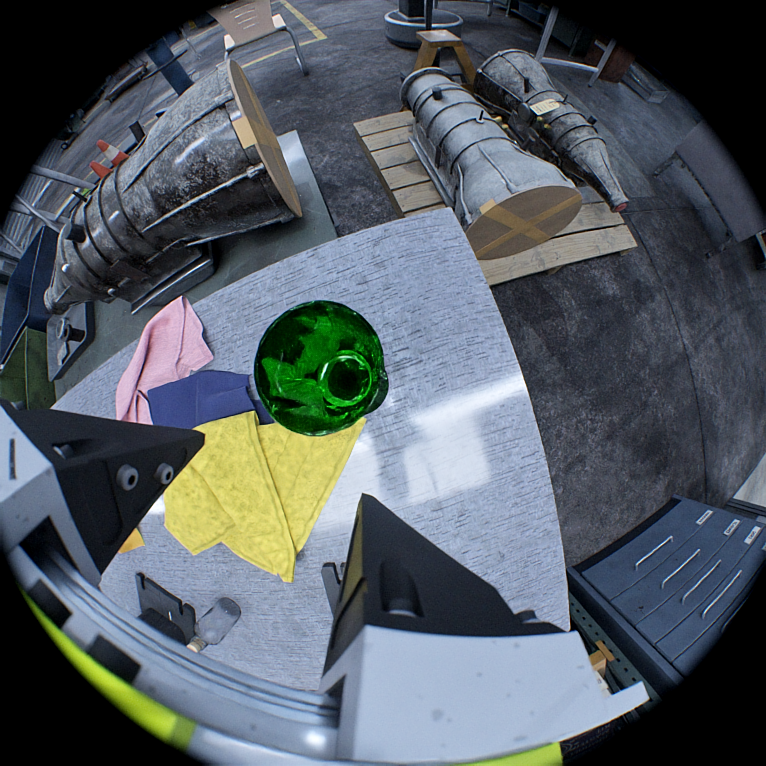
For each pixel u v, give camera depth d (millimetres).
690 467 978
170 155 274
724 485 941
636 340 1036
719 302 994
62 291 383
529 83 674
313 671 288
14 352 597
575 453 1036
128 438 59
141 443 61
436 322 301
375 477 297
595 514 1014
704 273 1010
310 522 294
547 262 972
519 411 291
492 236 782
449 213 306
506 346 295
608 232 960
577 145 697
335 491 299
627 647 489
